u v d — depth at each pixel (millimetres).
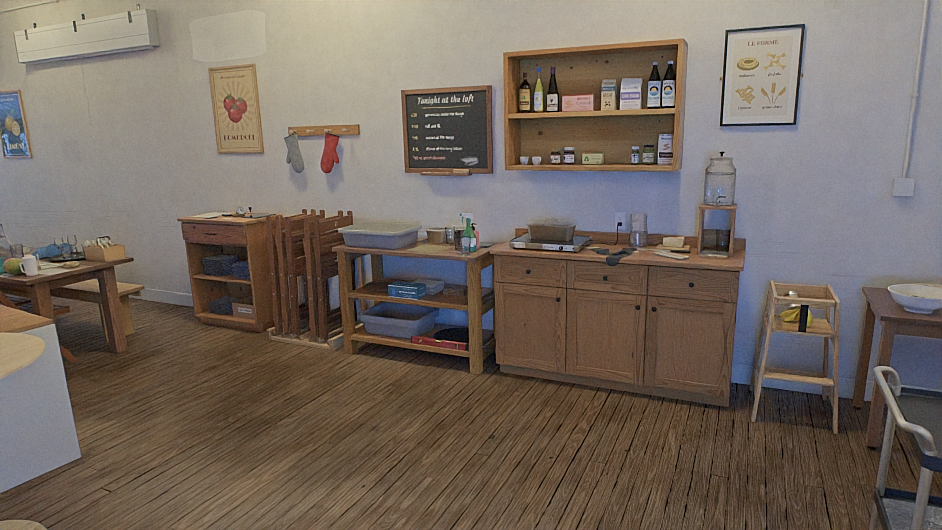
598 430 3380
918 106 3222
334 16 4631
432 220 4663
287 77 4945
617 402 3718
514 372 4188
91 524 2645
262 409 3740
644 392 3819
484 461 3093
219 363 4516
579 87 3955
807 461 3006
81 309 6045
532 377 4126
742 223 3730
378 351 4688
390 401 3812
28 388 2956
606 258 3625
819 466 2958
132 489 2908
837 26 3297
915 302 2883
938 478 2822
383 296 4387
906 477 2840
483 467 3038
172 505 2775
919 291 3068
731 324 3425
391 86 4556
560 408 3658
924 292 3054
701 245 3710
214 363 4518
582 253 3757
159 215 5977
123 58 5710
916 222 3342
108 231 6377
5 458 2895
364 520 2642
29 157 6662
